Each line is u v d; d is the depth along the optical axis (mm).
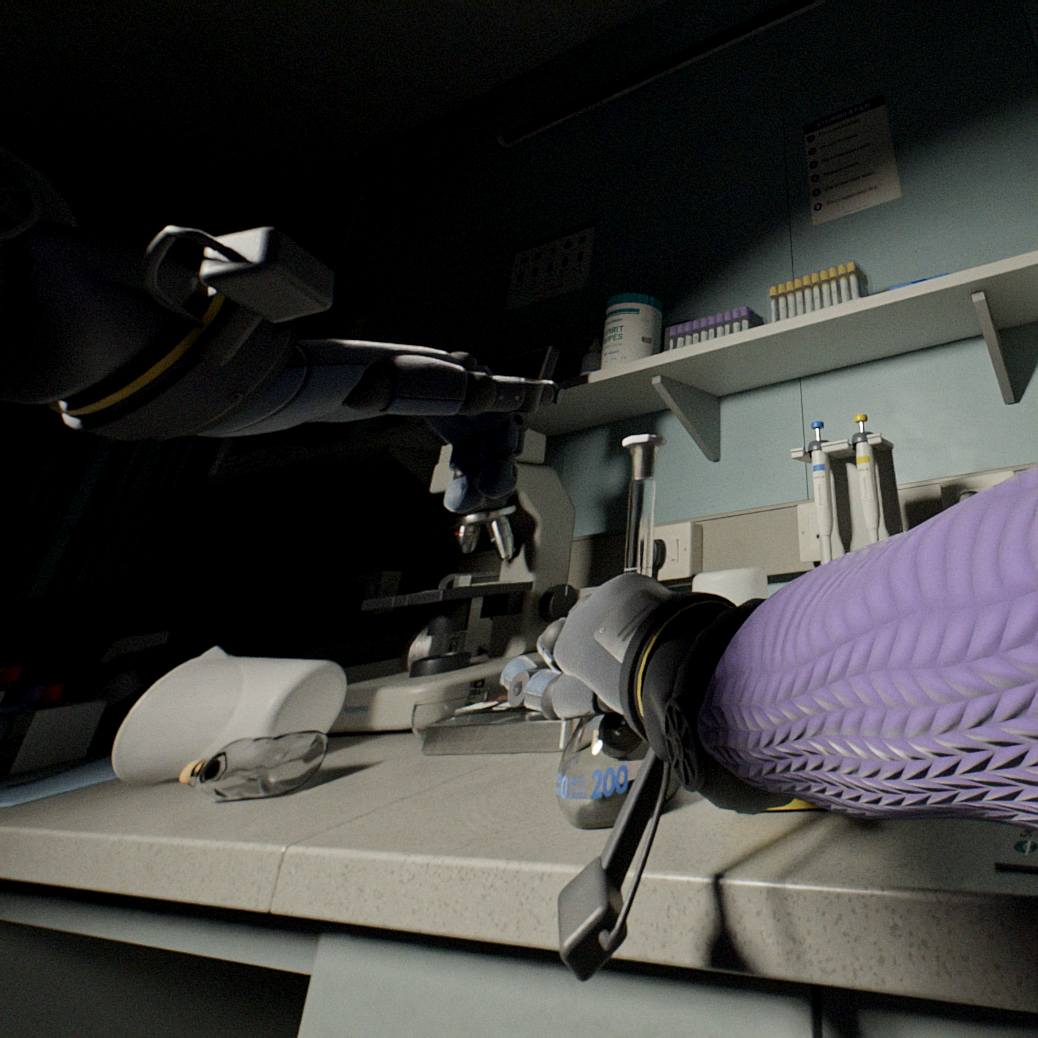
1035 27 1126
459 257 1611
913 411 923
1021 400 864
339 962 316
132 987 581
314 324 1785
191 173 2120
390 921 271
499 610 726
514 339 1381
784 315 920
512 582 766
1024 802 96
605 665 271
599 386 944
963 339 937
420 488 1309
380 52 1753
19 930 532
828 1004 228
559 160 1601
